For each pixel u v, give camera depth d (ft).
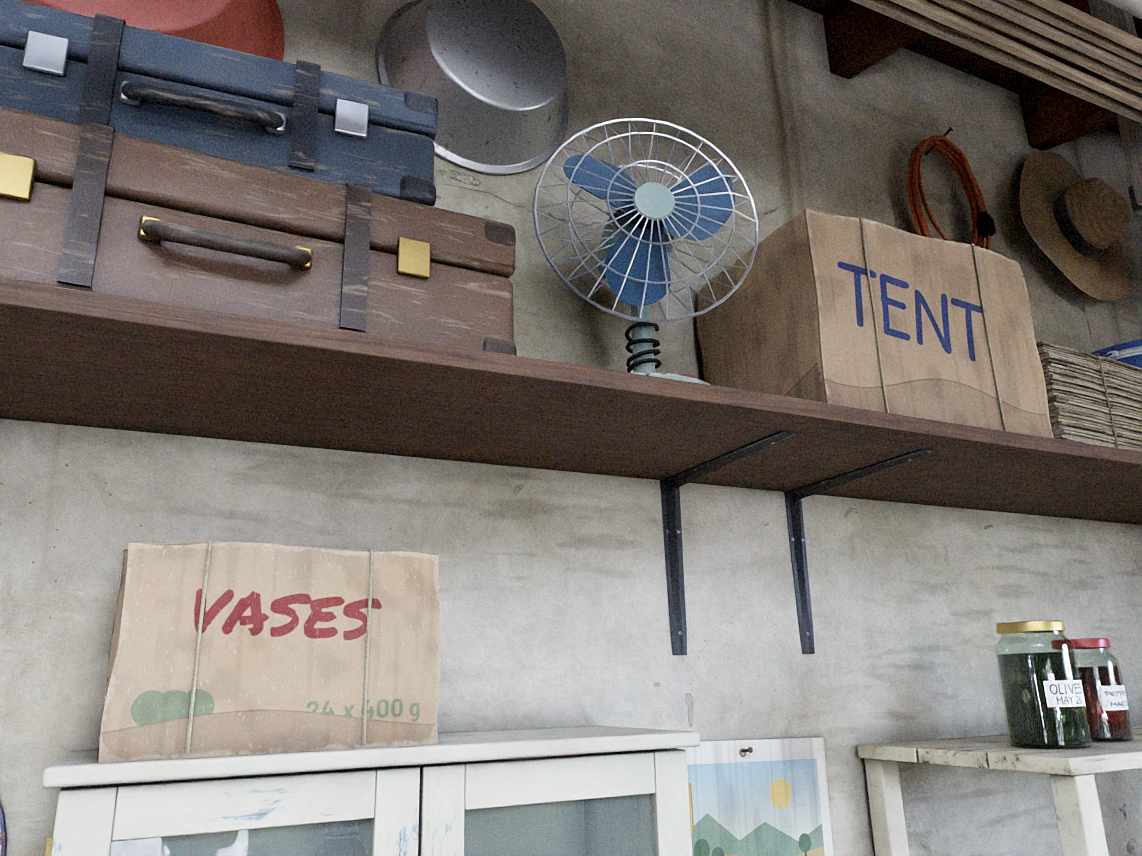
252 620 2.579
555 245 4.370
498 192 4.303
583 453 3.734
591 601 3.924
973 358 3.965
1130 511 5.409
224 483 3.361
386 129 2.953
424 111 3.022
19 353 2.503
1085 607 5.438
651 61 5.031
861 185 5.578
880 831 4.175
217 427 3.240
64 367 2.617
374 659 2.718
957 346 3.946
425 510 3.692
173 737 2.397
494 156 4.253
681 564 4.186
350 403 3.010
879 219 5.566
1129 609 5.628
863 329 3.711
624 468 4.010
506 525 3.839
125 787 2.304
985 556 5.158
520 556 3.829
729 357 4.231
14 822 2.796
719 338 4.336
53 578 3.024
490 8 4.156
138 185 2.491
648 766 2.987
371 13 4.254
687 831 2.986
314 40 4.070
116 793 2.293
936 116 6.159
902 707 4.563
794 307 3.791
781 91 5.476
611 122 3.767
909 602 4.787
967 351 3.963
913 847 4.351
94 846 2.239
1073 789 3.334
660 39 5.114
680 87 5.080
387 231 2.821
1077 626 5.356
